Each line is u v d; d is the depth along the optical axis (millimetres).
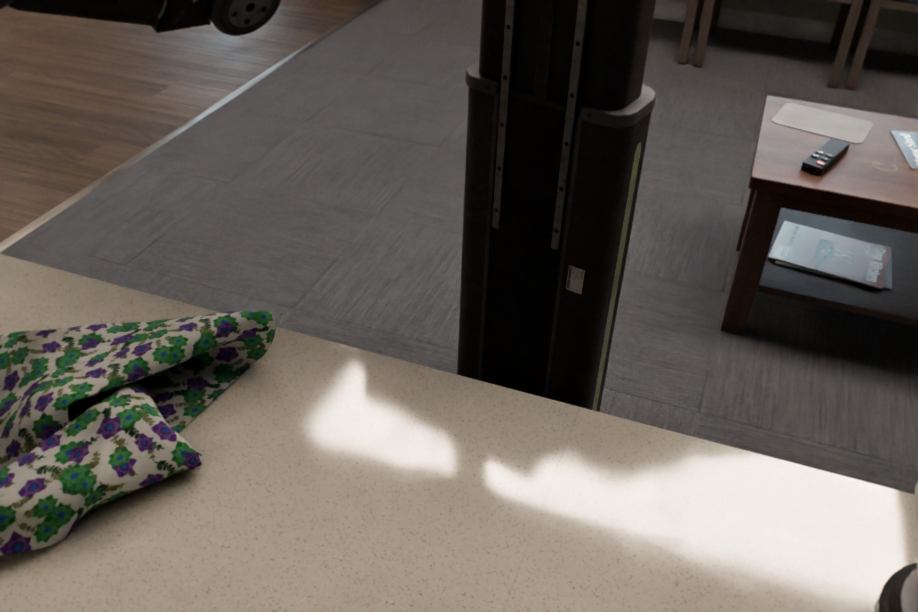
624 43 938
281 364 579
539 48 985
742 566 458
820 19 3886
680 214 2590
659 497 495
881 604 432
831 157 1902
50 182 2622
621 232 1096
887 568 460
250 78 3344
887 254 2159
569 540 468
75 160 2743
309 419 538
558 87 999
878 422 1876
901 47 3823
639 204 2632
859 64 3388
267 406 546
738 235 2502
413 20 3976
